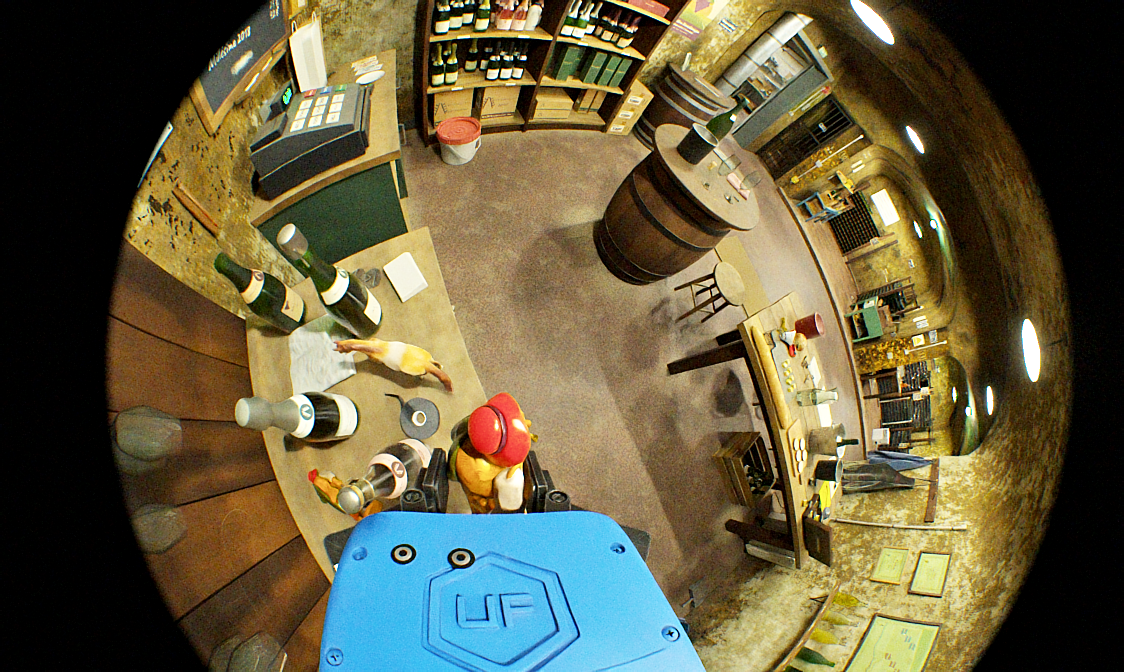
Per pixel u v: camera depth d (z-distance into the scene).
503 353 1.490
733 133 3.434
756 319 1.214
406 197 1.278
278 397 0.360
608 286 1.814
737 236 2.584
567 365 1.617
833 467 1.176
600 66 1.341
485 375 1.434
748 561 1.868
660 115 1.887
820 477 1.252
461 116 1.319
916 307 2.668
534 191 1.732
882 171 2.635
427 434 0.481
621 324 1.801
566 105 1.672
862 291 4.719
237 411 0.134
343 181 0.513
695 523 1.780
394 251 0.522
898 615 0.443
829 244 4.165
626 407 1.715
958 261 1.142
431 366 0.431
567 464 1.519
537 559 0.069
